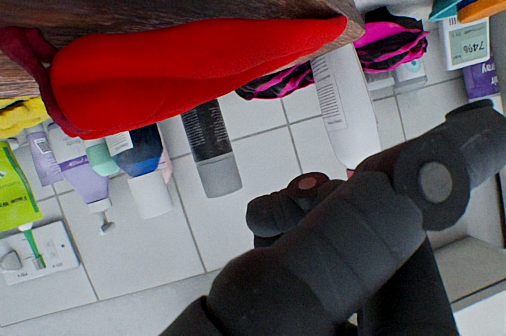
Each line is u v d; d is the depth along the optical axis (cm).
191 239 47.8
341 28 12.1
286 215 8.9
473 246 49.4
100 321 48.6
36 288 46.1
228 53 8.7
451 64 39.8
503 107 46.5
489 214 54.0
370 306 5.1
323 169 48.6
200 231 47.8
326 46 19.2
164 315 49.6
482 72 43.0
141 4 7.4
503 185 50.9
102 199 40.0
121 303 48.7
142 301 49.0
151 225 46.9
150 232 47.0
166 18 8.8
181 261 48.0
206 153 31.1
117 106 7.6
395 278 5.1
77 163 37.7
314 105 47.4
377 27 27.2
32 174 44.2
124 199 46.1
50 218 45.2
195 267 48.3
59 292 46.6
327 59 21.8
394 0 27.8
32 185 44.4
